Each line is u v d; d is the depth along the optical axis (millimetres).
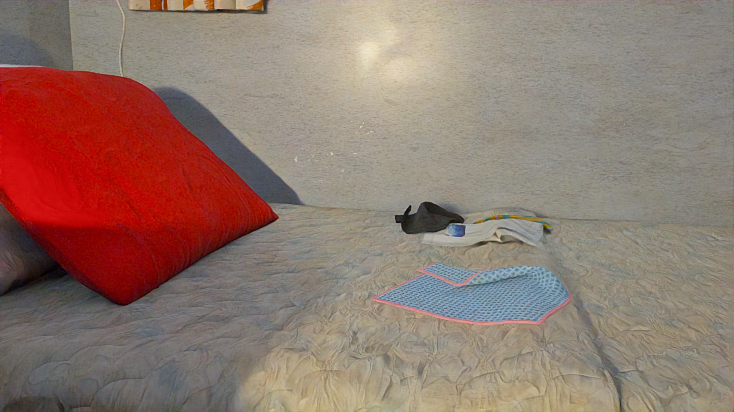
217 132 1830
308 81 1764
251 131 1815
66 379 796
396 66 1722
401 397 747
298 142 1801
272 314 962
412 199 1784
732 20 1581
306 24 1736
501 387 732
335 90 1758
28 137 1026
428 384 759
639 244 1409
